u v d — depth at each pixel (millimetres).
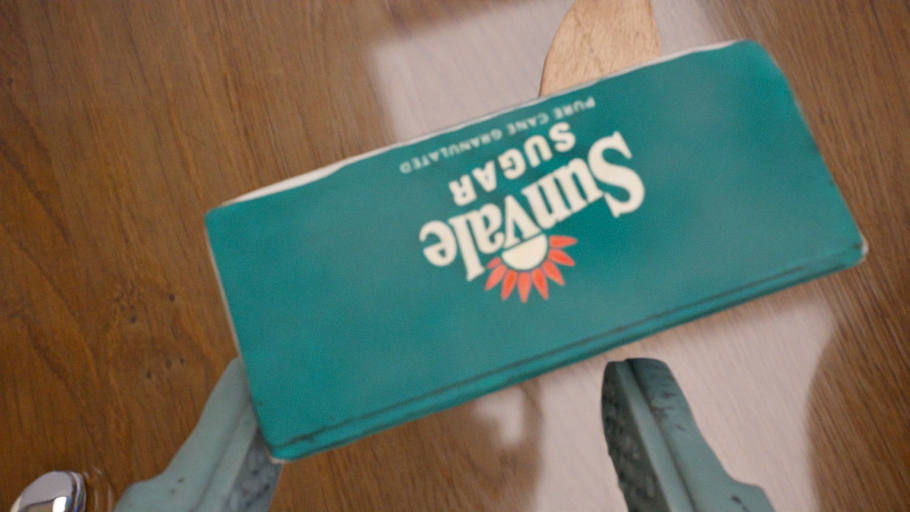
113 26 297
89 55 295
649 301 93
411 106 286
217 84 291
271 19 295
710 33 287
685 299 93
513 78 287
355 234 96
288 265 96
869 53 284
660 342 266
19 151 288
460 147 98
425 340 93
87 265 279
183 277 277
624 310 93
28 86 293
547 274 94
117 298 276
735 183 96
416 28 292
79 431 267
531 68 287
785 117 98
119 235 281
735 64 100
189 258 278
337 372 93
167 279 277
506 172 97
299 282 95
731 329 266
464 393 93
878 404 259
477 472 260
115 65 294
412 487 259
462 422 263
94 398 269
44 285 278
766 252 94
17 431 268
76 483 256
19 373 272
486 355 93
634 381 117
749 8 289
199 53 294
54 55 295
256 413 93
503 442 261
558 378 265
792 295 267
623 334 93
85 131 289
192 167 285
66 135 289
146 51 294
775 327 265
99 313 275
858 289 267
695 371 264
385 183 98
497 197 96
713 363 264
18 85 294
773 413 260
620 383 117
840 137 278
